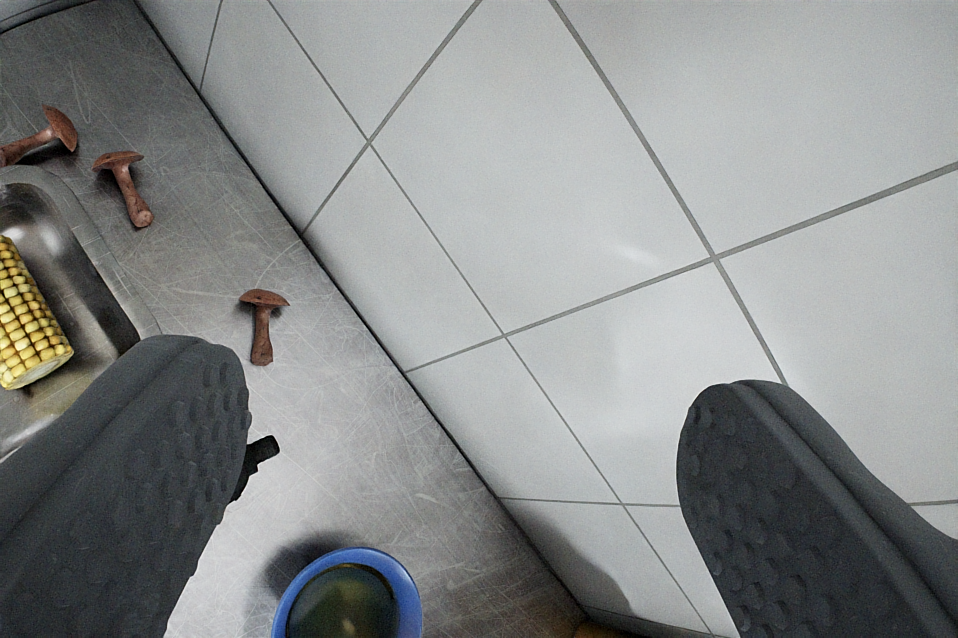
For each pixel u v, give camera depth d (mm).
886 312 178
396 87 270
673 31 173
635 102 197
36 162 324
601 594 453
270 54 321
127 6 385
